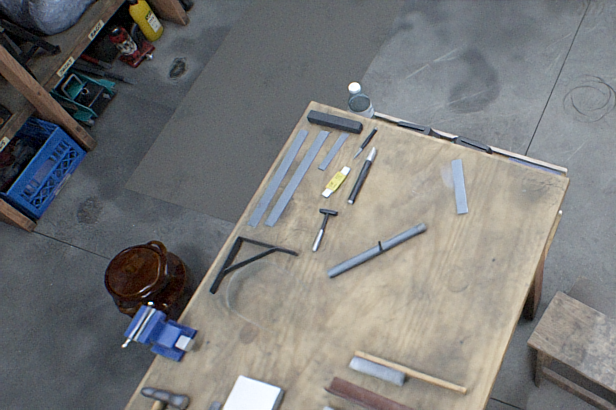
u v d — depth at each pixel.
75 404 2.332
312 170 1.786
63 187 2.720
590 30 3.024
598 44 2.987
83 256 2.582
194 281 2.409
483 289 1.628
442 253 1.672
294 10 3.111
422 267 1.656
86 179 2.734
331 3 3.125
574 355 1.859
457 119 2.826
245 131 2.818
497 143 2.769
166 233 2.618
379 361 1.526
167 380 1.546
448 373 1.539
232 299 1.630
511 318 1.594
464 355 1.557
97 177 2.737
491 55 2.973
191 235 2.612
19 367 2.394
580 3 3.096
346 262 1.644
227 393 1.530
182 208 2.665
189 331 1.582
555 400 2.303
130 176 2.736
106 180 2.730
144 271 2.237
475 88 2.895
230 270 1.654
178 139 2.807
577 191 2.661
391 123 2.092
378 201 1.741
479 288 1.629
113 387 2.356
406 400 1.514
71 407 2.328
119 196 2.695
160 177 2.728
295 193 1.756
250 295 1.633
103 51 3.030
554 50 2.978
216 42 3.039
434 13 3.088
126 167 2.755
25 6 2.553
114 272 2.242
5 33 2.581
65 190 2.713
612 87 2.882
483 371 1.539
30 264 2.572
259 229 1.712
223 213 2.649
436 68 2.947
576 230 2.586
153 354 2.405
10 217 2.522
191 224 2.633
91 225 2.640
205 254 2.575
